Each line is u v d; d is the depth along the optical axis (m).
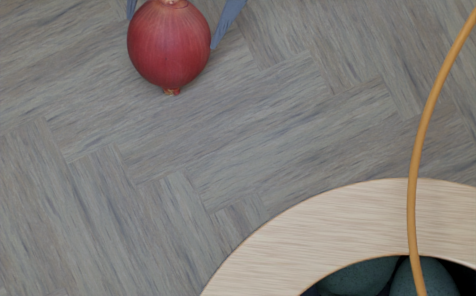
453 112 0.759
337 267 0.449
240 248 0.450
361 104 0.760
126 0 0.768
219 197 0.756
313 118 0.760
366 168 0.756
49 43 0.767
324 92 0.761
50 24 0.768
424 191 0.451
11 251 0.755
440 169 0.756
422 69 0.761
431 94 0.411
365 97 0.760
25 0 0.770
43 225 0.757
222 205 0.756
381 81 0.761
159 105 0.762
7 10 0.769
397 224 0.450
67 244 0.755
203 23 0.711
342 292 0.647
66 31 0.767
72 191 0.758
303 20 0.765
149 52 0.698
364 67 0.762
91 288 0.753
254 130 0.760
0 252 0.755
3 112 0.763
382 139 0.758
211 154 0.759
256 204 0.756
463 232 0.449
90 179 0.759
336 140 0.758
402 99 0.760
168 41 0.693
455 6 0.765
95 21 0.768
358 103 0.760
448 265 0.717
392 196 0.451
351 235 0.450
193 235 0.754
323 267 0.449
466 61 0.761
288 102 0.761
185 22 0.696
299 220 0.451
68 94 0.764
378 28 0.764
